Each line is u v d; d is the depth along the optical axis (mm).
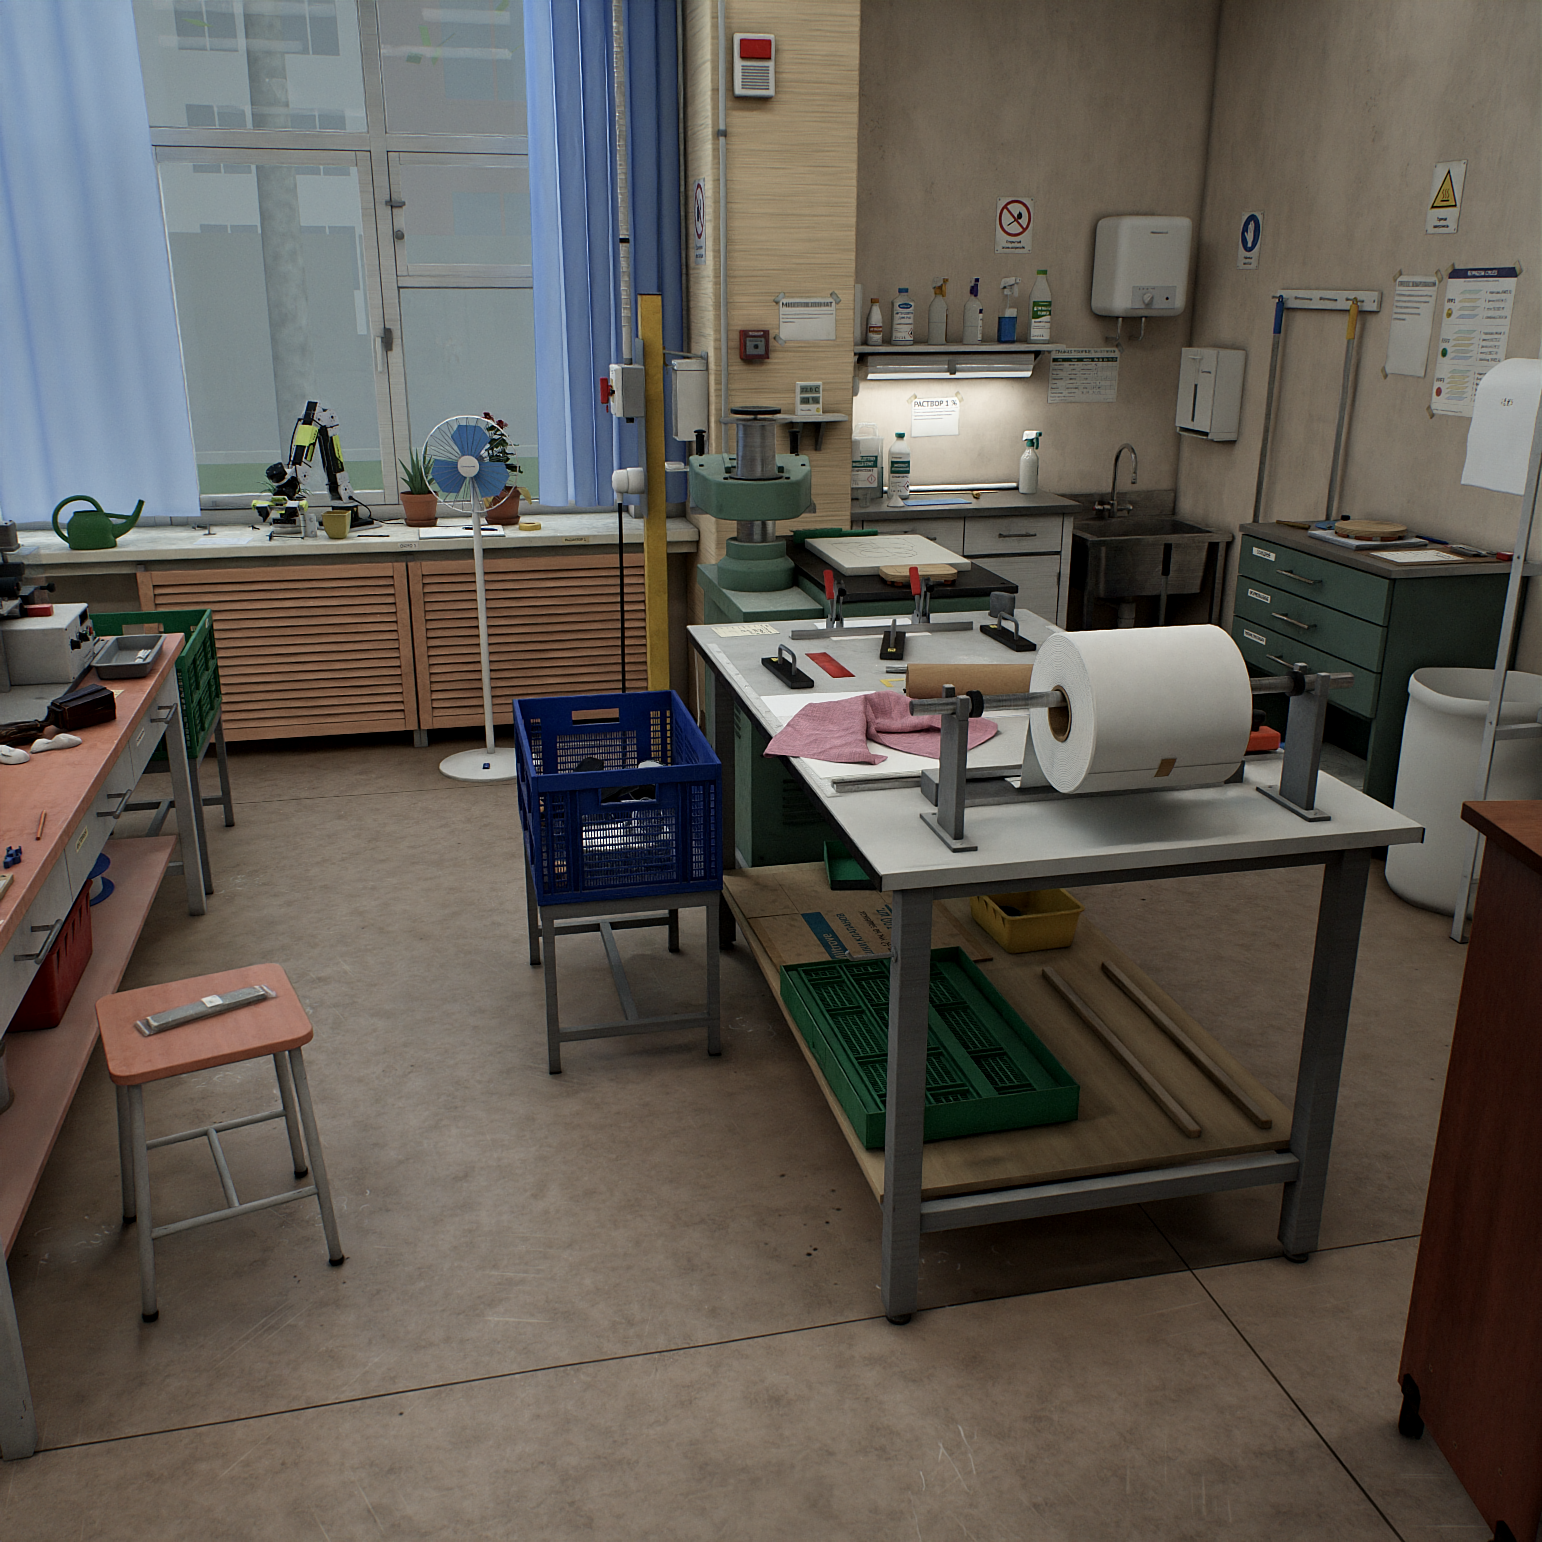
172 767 3958
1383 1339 2488
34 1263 2671
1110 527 6082
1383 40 4736
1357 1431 2292
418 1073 3296
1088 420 6037
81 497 5030
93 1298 2580
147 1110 3153
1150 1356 2445
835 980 3073
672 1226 2771
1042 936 3349
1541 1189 1882
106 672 3453
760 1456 2237
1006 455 6004
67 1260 2679
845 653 3435
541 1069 3313
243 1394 2360
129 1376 2400
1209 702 2220
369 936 3972
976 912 3496
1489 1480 2022
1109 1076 2845
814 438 5197
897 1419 2309
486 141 5368
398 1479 2195
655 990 3677
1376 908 4162
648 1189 2882
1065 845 2288
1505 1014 1959
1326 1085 2557
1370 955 3877
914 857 2240
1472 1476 2066
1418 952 3895
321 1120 3115
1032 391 5945
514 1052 3385
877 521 5515
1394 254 4750
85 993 3139
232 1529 2110
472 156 5374
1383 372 4839
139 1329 2505
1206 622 6051
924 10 5407
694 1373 2404
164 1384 2382
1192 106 5736
